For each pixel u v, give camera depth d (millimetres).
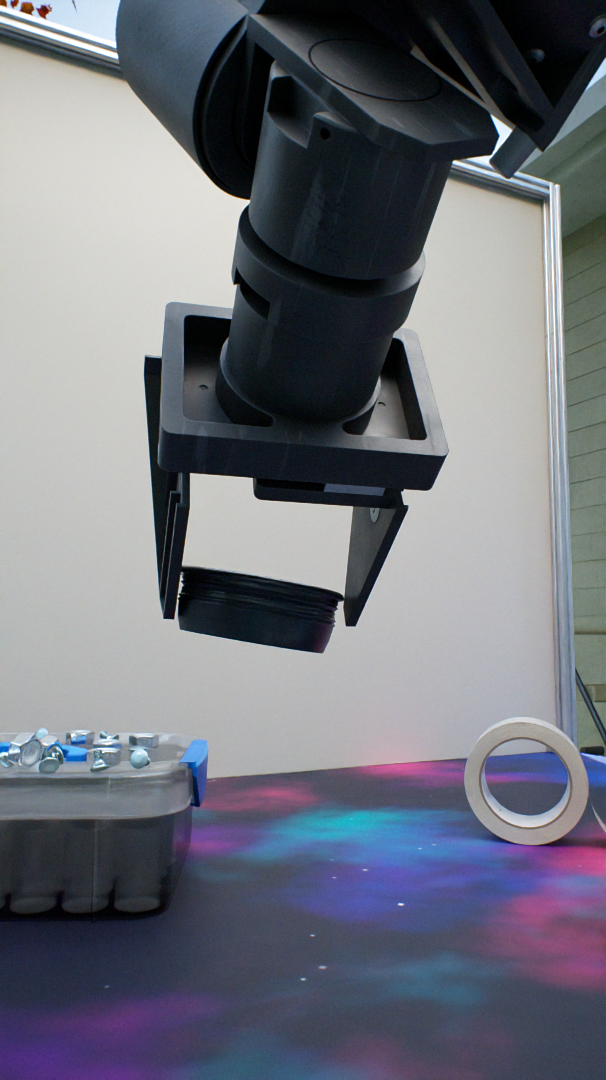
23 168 874
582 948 424
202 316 309
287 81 221
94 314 893
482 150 210
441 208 1122
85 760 563
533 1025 341
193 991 371
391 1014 350
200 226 959
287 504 975
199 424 271
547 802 785
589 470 3445
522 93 230
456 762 1022
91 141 910
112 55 909
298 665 961
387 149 211
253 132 252
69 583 854
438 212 1119
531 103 232
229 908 482
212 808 752
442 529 1072
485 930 449
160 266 932
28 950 418
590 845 628
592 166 3099
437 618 1055
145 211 930
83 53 907
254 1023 341
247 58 236
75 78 909
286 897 502
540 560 1141
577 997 367
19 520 838
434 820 708
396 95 214
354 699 990
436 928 451
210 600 331
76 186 897
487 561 1099
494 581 1102
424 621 1046
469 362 1118
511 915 472
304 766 952
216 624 330
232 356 283
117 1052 318
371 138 205
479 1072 304
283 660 953
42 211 878
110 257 907
